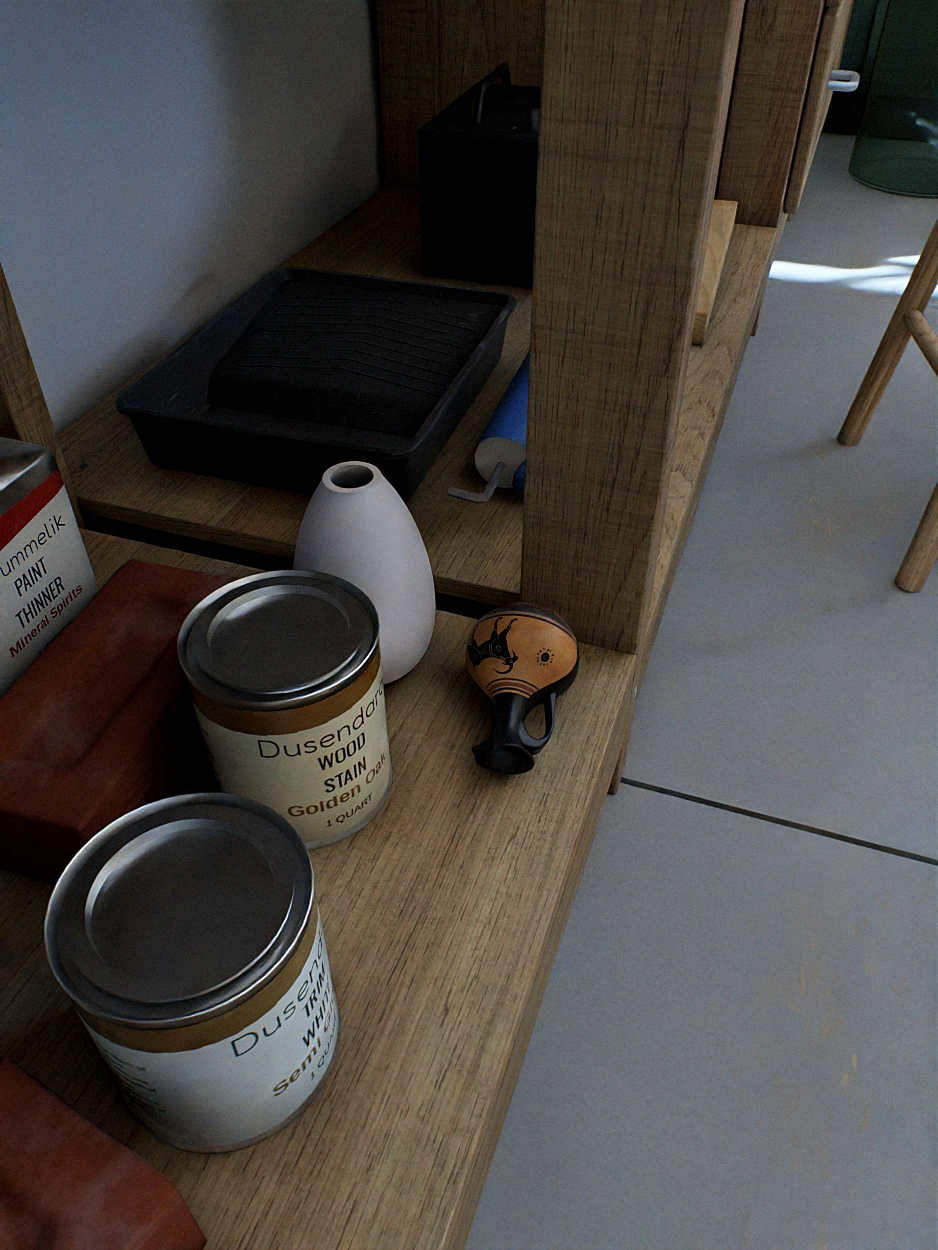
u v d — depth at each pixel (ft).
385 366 3.105
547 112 1.575
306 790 1.731
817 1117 1.968
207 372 3.123
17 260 2.791
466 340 3.181
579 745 2.035
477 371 3.074
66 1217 1.182
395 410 2.983
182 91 3.316
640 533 2.030
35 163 2.776
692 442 2.964
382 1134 1.451
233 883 1.329
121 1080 1.347
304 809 1.764
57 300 2.975
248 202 3.842
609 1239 1.806
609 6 1.452
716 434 3.379
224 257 3.768
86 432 3.029
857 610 3.169
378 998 1.613
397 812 1.905
